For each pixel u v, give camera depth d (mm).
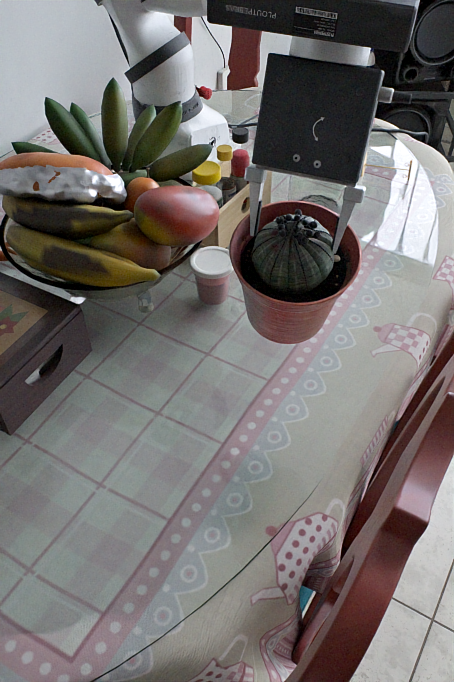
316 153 513
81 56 1388
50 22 1278
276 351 888
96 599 648
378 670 1299
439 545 1486
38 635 623
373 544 455
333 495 726
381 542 454
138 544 689
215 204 829
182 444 780
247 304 608
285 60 492
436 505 1559
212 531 699
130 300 962
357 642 411
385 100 498
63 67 1354
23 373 760
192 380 851
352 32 368
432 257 1029
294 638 827
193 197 802
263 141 520
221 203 994
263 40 2068
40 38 1271
